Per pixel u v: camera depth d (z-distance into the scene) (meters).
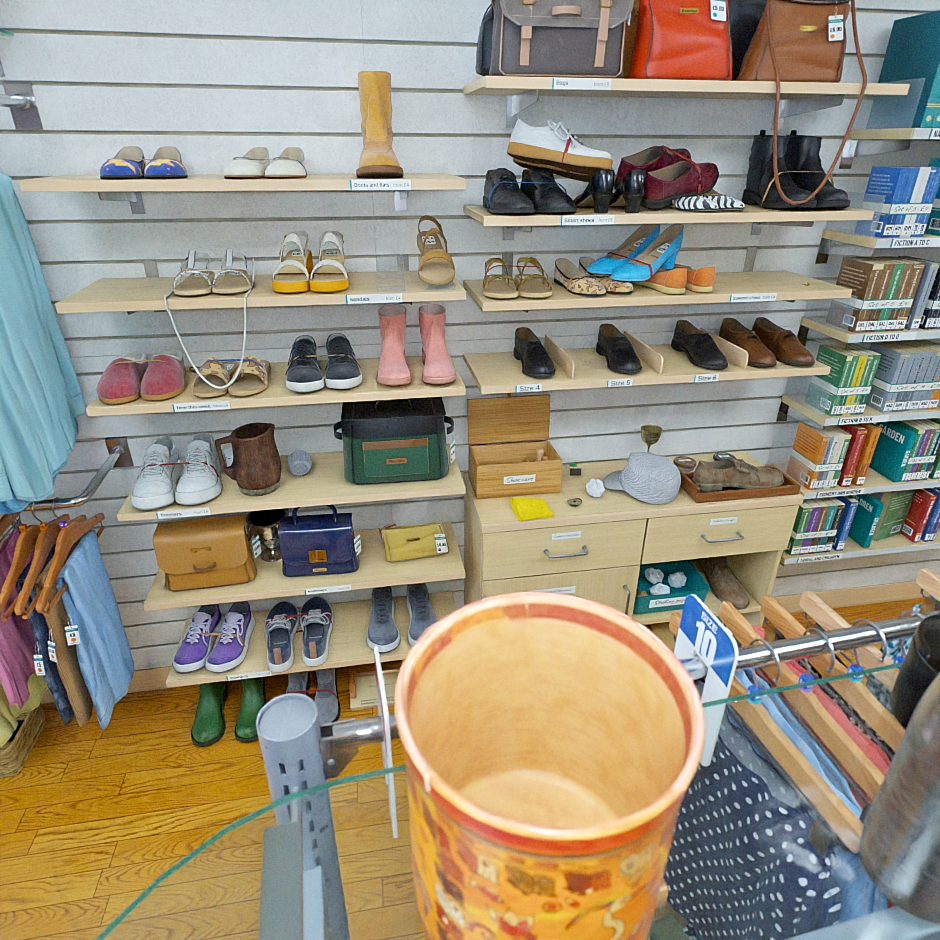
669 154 1.657
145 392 1.552
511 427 2.036
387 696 2.257
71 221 1.609
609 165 1.501
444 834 0.324
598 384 1.723
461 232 1.770
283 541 1.839
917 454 2.148
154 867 1.743
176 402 1.557
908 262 1.837
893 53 1.690
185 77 1.505
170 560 1.781
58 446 1.605
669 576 2.289
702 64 1.454
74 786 1.960
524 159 1.572
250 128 1.574
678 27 1.421
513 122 1.665
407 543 1.961
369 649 2.059
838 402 1.996
